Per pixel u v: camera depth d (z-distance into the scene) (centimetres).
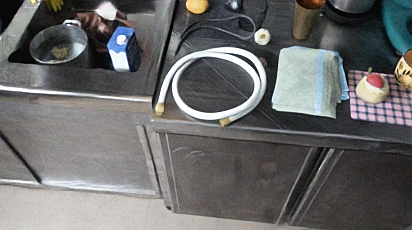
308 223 145.4
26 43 119.0
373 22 118.4
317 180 114.4
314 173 117.4
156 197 155.8
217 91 101.5
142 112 102.3
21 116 118.7
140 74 105.9
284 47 111.6
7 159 143.3
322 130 93.8
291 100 96.2
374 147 94.2
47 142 131.5
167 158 113.4
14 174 154.9
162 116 96.4
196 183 126.3
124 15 139.2
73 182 159.3
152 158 133.3
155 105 98.6
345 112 97.2
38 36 122.3
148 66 107.8
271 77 104.4
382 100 97.4
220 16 119.8
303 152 101.6
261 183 120.7
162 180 142.9
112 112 106.5
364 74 104.6
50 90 99.8
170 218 166.7
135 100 98.3
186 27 116.6
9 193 174.1
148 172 143.4
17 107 109.7
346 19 116.6
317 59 102.2
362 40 113.5
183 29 116.7
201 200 138.4
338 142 94.1
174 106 98.4
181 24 118.1
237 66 107.0
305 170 120.4
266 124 94.9
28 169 150.7
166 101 99.4
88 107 103.2
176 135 101.6
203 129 96.1
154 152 124.7
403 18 111.8
